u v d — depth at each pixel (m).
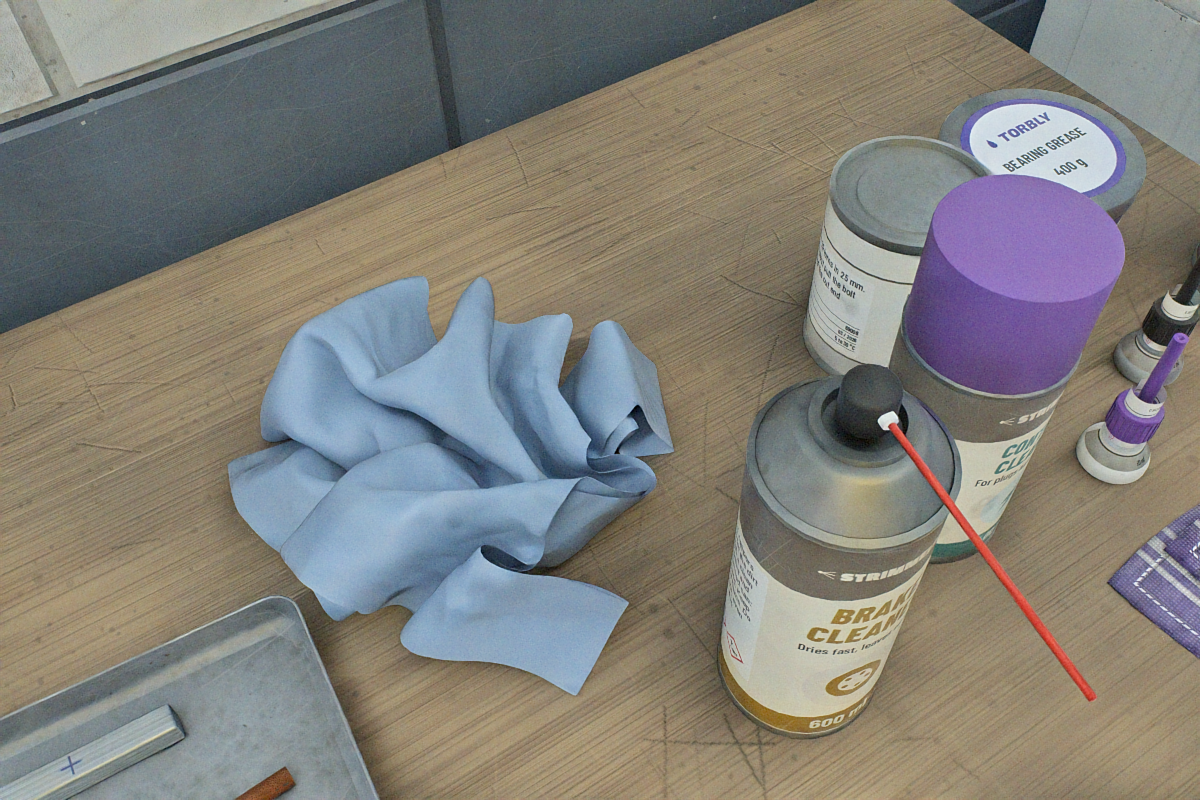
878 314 0.509
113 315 0.594
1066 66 0.850
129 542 0.505
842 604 0.352
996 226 0.379
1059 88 0.699
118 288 0.606
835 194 0.493
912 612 0.474
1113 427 0.496
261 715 0.449
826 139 0.672
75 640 0.474
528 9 0.661
